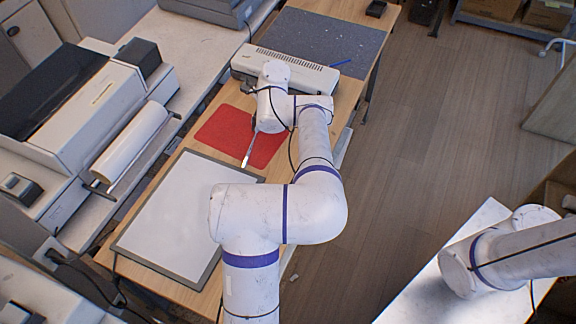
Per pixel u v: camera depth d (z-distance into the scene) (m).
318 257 2.225
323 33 1.955
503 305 1.295
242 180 1.471
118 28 3.119
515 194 2.435
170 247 1.326
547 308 1.595
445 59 3.128
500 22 3.189
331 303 2.082
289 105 1.244
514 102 2.862
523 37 3.265
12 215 0.952
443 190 2.458
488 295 1.314
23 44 2.708
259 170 1.505
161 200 1.427
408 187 2.473
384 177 2.517
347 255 2.229
